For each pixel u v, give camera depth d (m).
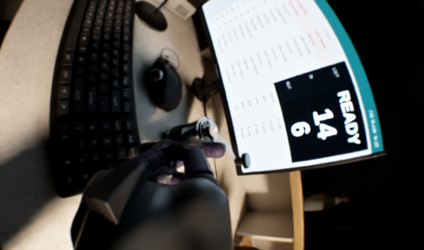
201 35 0.540
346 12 0.739
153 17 0.304
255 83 0.268
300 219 0.290
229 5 0.285
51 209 0.097
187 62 0.407
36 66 0.102
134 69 0.246
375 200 0.909
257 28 0.252
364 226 0.985
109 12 0.182
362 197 1.018
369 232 0.893
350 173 1.136
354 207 1.066
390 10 0.461
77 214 0.056
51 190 0.104
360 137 0.157
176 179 0.159
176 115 0.324
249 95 0.277
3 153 0.064
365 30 0.873
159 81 0.256
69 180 0.116
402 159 0.734
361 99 0.153
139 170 0.062
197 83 0.410
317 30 0.182
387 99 0.842
